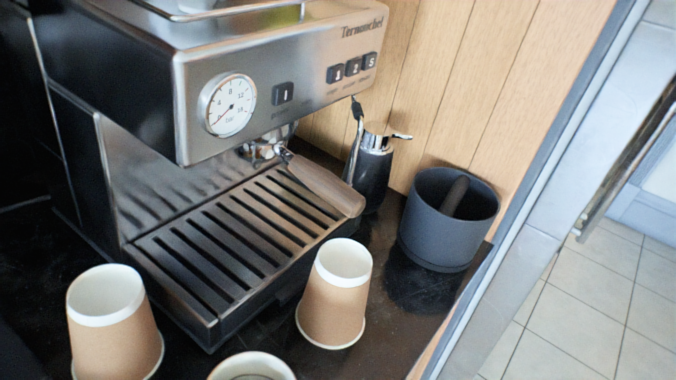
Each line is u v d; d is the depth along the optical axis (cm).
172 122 33.9
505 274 79.4
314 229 59.8
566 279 203.0
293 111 44.5
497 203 64.6
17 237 58.6
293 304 56.9
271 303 56.4
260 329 53.2
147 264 50.6
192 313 46.7
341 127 82.9
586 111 61.2
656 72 54.6
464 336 91.5
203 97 33.8
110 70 36.4
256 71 37.2
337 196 46.1
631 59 55.6
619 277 210.1
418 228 63.8
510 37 58.8
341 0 48.7
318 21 41.7
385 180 69.5
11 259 55.7
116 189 47.7
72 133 46.6
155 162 50.3
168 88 32.3
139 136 38.0
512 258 77.2
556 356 167.8
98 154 44.7
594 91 60.3
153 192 52.2
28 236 59.0
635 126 58.2
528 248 74.6
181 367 47.9
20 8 43.7
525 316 181.2
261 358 40.4
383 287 61.6
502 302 82.3
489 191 67.1
